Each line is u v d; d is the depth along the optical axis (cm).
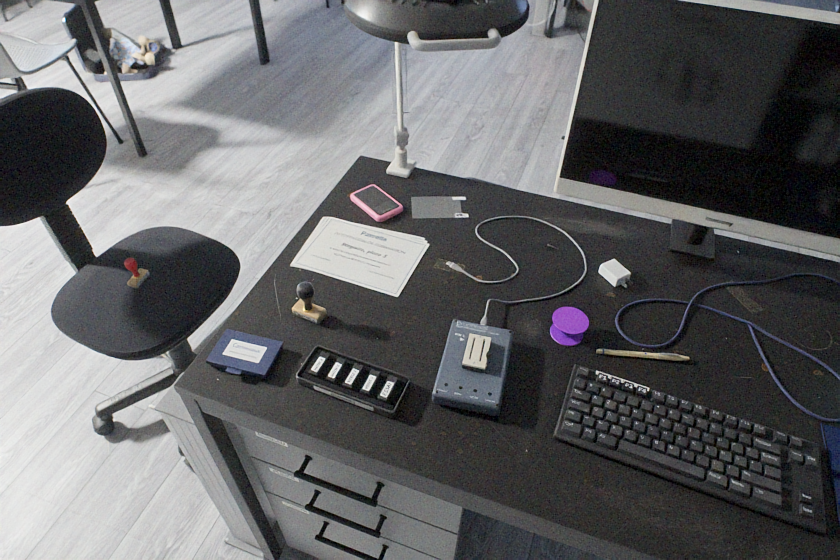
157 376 157.1
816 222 84.5
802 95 73.6
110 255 142.0
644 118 83.4
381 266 100.4
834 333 90.7
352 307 93.6
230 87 308.8
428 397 81.3
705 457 72.8
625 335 89.4
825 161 78.1
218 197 236.8
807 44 69.5
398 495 88.5
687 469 71.6
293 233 220.7
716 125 80.3
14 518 139.8
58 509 141.8
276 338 88.7
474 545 137.4
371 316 92.2
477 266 101.0
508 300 95.2
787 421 78.9
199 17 383.7
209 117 285.0
